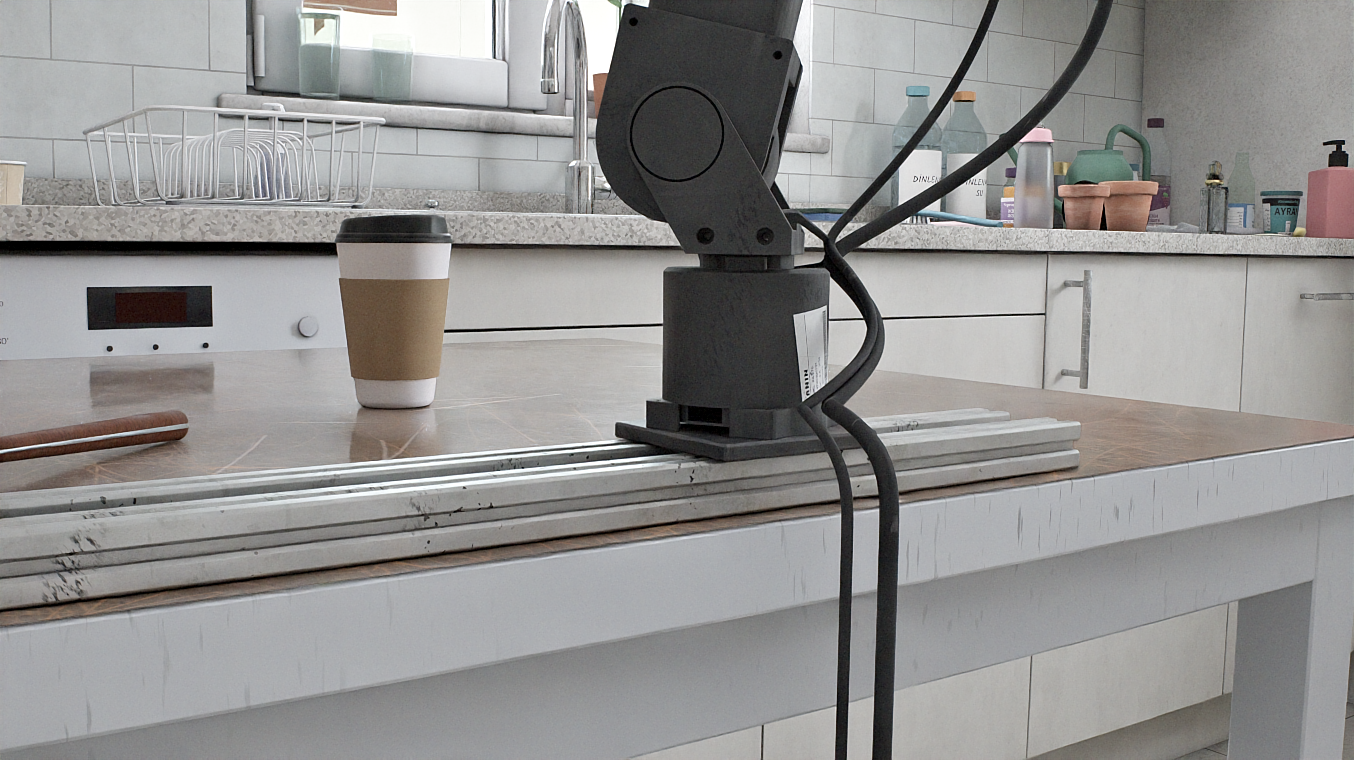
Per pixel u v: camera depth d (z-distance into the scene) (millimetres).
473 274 1364
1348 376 2358
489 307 1377
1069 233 1839
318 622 360
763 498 462
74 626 323
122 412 717
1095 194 2010
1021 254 1831
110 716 330
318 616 360
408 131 1922
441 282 745
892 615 422
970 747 1862
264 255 1238
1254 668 712
